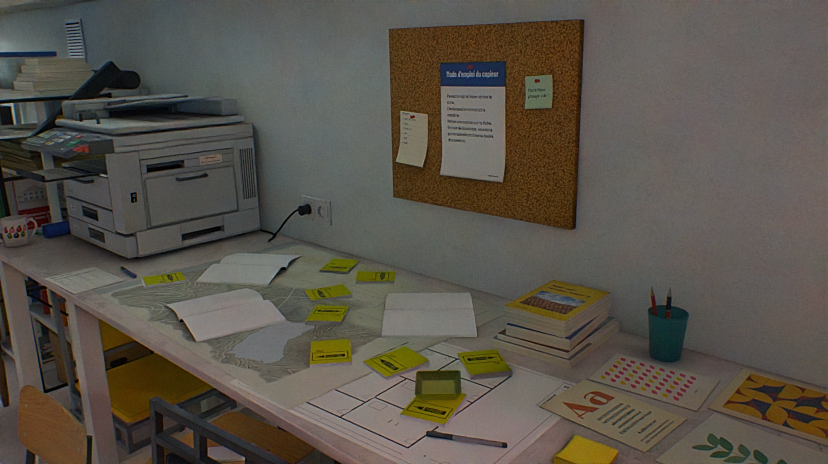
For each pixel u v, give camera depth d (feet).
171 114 8.192
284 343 5.119
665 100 4.691
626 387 4.344
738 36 4.292
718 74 4.419
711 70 4.444
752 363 4.632
